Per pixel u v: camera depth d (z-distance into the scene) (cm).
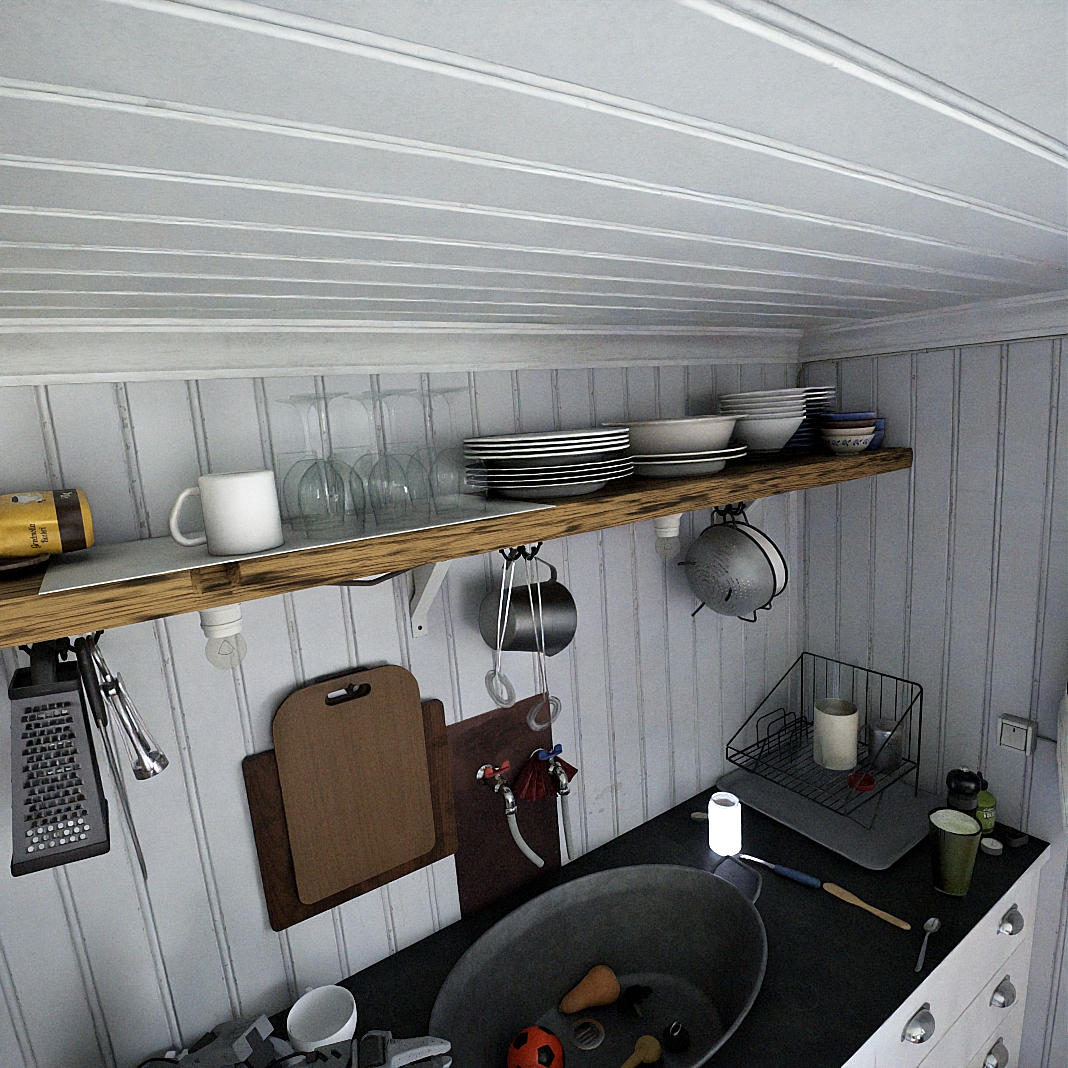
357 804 108.2
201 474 93.1
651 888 132.6
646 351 134.5
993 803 136.2
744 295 98.5
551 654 114.7
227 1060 75.9
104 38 24.1
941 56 30.1
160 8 22.8
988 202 56.1
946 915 116.7
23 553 70.5
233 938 101.9
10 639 58.8
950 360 135.2
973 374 132.1
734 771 166.4
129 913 93.2
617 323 121.7
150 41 24.6
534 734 130.5
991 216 59.9
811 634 173.8
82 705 73.2
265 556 71.2
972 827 117.9
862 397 152.3
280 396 97.7
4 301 64.9
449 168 40.4
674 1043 114.4
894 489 149.5
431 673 116.7
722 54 29.0
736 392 153.8
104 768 89.7
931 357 138.2
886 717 159.6
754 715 170.7
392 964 115.7
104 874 90.9
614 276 77.7
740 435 131.7
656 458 116.8
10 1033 86.0
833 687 170.8
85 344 80.7
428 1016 104.8
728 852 136.9
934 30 27.8
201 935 99.1
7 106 28.2
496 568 122.1
